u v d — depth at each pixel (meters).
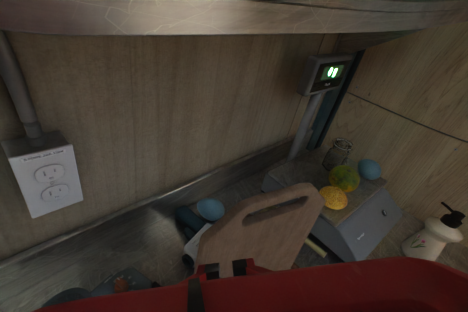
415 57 0.842
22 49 0.337
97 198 0.536
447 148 0.852
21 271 0.491
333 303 0.100
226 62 0.573
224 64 0.572
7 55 0.317
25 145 0.372
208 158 0.717
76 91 0.400
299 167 0.816
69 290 0.483
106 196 0.549
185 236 0.668
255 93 0.703
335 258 0.698
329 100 1.010
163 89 0.501
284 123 0.909
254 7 0.201
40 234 0.493
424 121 0.871
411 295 0.102
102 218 0.563
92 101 0.424
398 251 0.757
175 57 0.482
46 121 0.395
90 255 0.585
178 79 0.512
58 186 0.405
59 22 0.127
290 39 0.681
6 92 0.349
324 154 0.905
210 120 0.638
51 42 0.350
